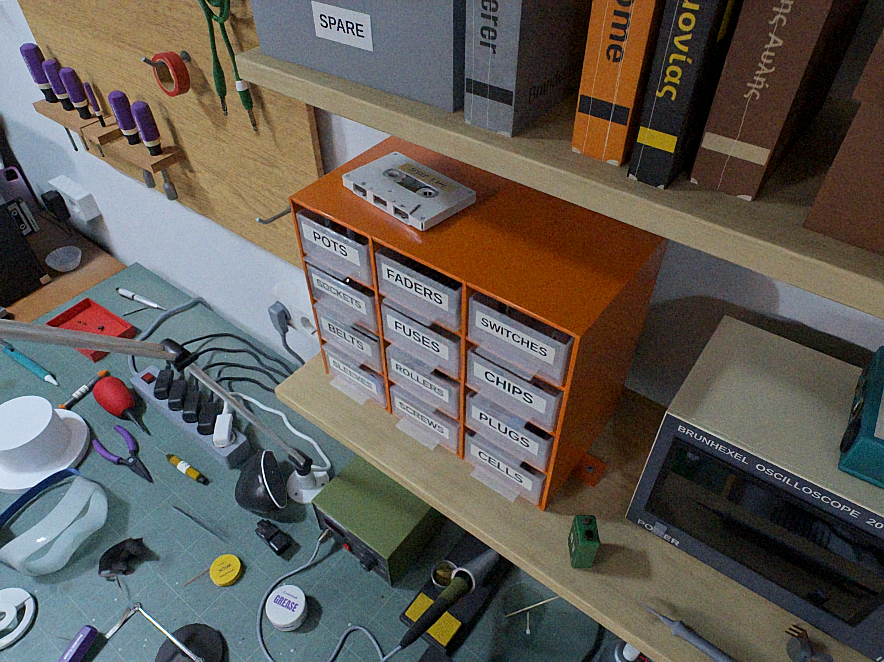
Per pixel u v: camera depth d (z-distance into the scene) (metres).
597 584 0.521
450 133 0.377
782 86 0.279
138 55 0.915
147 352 0.641
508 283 0.447
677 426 0.453
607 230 0.490
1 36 1.267
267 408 1.157
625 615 0.503
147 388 1.154
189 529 0.994
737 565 0.500
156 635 0.880
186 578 0.938
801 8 0.258
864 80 0.249
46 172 1.587
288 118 0.776
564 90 0.398
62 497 1.039
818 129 0.370
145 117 0.936
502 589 0.918
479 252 0.473
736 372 0.478
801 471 0.414
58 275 1.533
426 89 0.394
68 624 0.893
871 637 0.455
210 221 1.154
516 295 0.438
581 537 0.502
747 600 0.509
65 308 1.373
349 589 0.922
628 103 0.320
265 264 1.114
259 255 1.109
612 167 0.343
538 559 0.537
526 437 0.510
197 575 0.941
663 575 0.525
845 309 0.508
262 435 1.122
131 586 0.931
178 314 1.353
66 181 1.497
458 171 0.557
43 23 1.048
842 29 0.309
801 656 0.462
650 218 0.324
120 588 0.914
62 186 1.481
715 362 0.486
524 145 0.362
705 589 0.516
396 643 0.868
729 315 0.579
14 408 1.063
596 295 0.436
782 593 0.486
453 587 0.824
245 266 1.171
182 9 0.784
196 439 1.093
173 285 1.480
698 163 0.323
